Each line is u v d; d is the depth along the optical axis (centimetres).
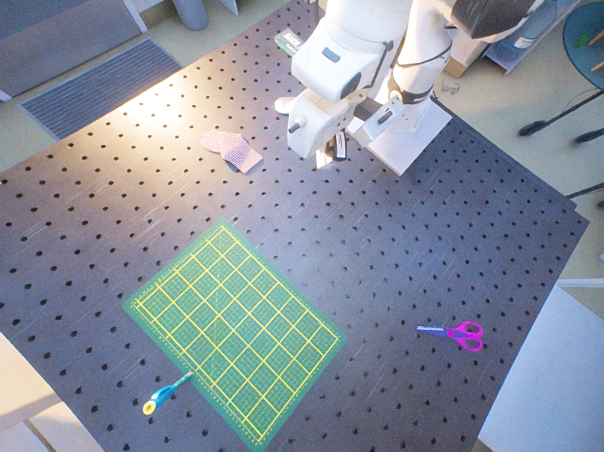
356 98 31.6
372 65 25.0
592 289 163.8
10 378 88.7
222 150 65.1
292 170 67.7
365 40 23.2
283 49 79.5
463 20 23.9
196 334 53.7
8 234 55.6
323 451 50.7
